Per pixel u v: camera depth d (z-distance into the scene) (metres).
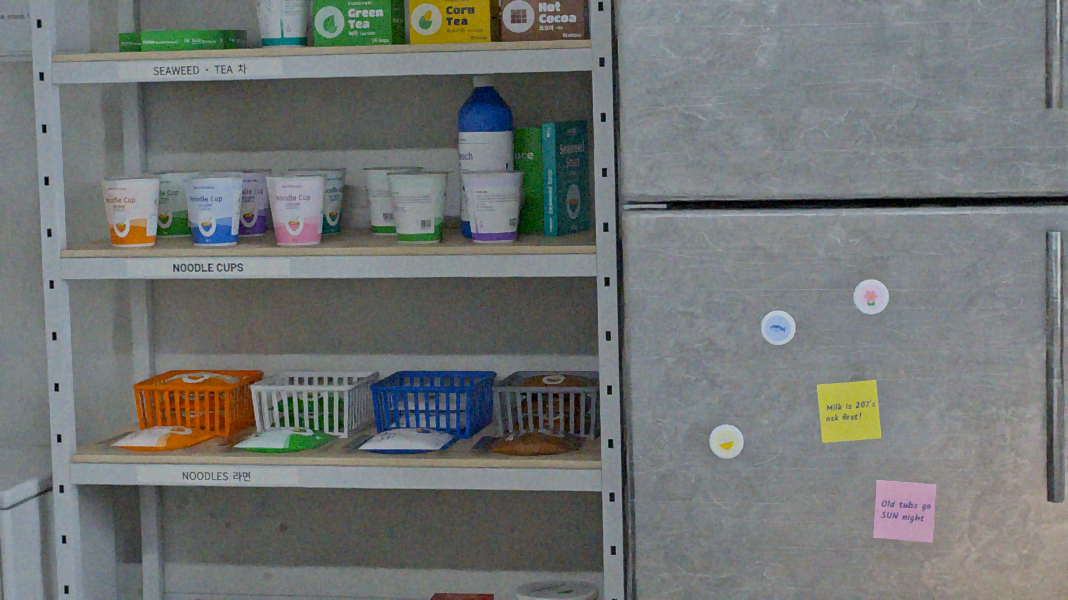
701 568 3.060
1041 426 2.948
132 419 3.981
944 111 2.930
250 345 3.921
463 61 3.397
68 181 3.958
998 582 2.980
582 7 3.432
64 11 3.925
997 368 2.951
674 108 3.002
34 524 3.623
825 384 2.998
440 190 3.498
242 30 3.733
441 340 3.850
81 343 3.985
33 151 3.965
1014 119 2.913
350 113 3.840
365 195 3.850
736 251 3.005
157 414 3.752
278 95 3.863
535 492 3.844
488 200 3.460
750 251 3.001
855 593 3.021
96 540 3.864
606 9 3.343
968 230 2.940
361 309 3.873
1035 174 2.915
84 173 3.950
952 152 2.934
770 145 2.981
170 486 3.979
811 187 2.976
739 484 3.038
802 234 2.985
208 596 3.967
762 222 2.994
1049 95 2.844
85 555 3.819
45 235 3.563
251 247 3.518
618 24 3.010
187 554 3.986
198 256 3.522
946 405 2.970
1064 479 2.899
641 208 3.039
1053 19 2.831
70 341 3.601
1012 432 2.956
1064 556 2.959
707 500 3.049
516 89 3.777
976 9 2.909
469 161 3.559
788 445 3.018
